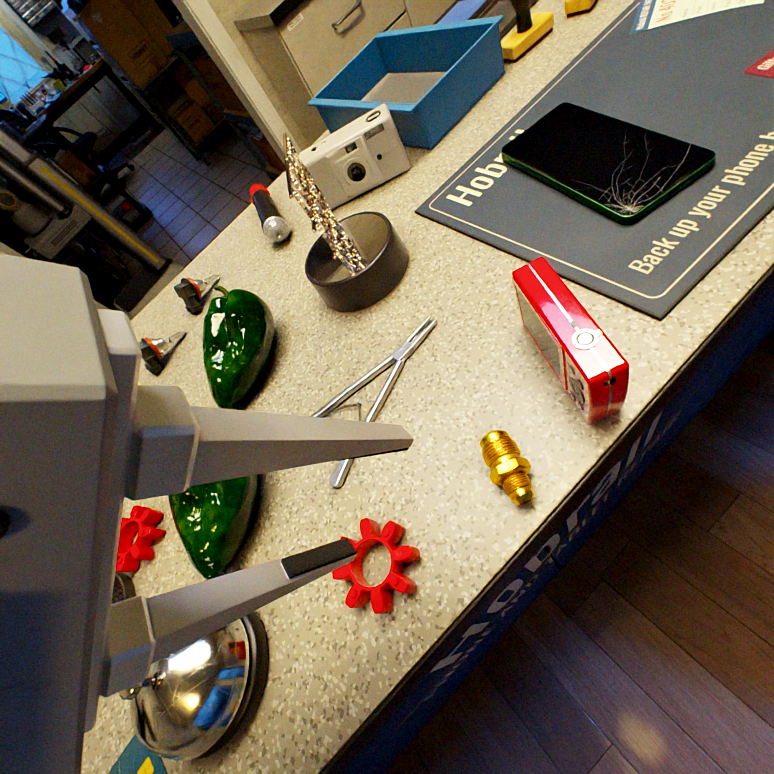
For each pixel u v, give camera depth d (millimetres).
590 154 312
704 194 263
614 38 386
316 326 374
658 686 812
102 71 4422
